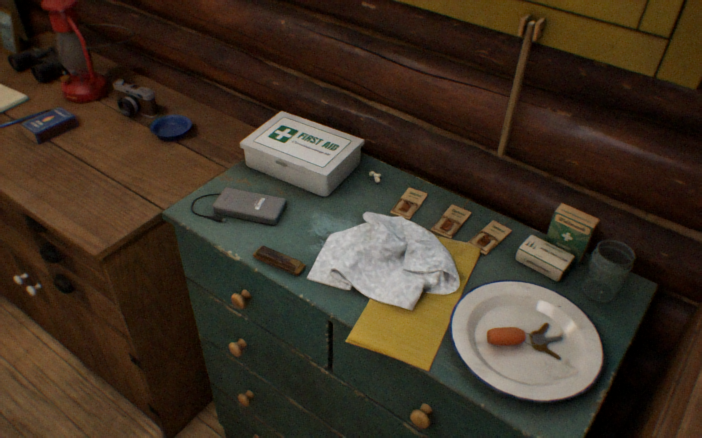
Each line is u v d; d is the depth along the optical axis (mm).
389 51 1304
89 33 2051
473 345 998
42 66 1789
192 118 1685
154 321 1567
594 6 939
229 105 1747
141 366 1601
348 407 1215
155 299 1533
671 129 1053
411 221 1220
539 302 1067
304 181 1292
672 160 1042
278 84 1557
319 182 1268
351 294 1089
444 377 962
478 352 993
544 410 922
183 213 1246
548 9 987
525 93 1166
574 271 1143
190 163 1528
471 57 1167
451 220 1231
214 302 1340
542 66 1078
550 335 1026
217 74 1675
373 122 1425
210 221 1229
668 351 1261
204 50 1680
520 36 1011
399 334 1020
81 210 1385
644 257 1158
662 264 1143
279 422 1493
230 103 1747
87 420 1933
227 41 1597
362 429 1230
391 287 1081
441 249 1140
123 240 1328
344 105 1465
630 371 1341
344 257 1103
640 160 1069
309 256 1160
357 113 1446
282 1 1440
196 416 1952
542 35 1016
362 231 1177
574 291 1105
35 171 1490
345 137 1348
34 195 1421
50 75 1806
